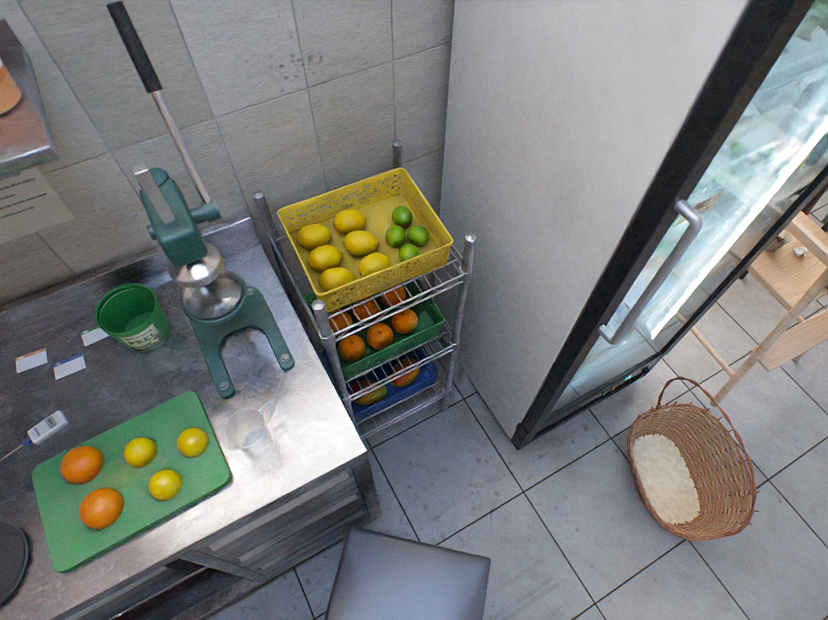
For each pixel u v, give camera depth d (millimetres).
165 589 1252
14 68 746
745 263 1358
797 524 1791
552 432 1948
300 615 1632
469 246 1125
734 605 1662
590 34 770
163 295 1226
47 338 1164
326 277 1129
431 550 1327
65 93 858
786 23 547
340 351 1434
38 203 977
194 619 1462
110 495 951
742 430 1963
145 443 1000
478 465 1882
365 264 1147
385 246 1243
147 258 1162
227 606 1641
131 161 1007
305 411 1085
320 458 1035
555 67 866
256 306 1196
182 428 1044
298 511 1136
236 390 1107
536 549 1740
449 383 1755
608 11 724
